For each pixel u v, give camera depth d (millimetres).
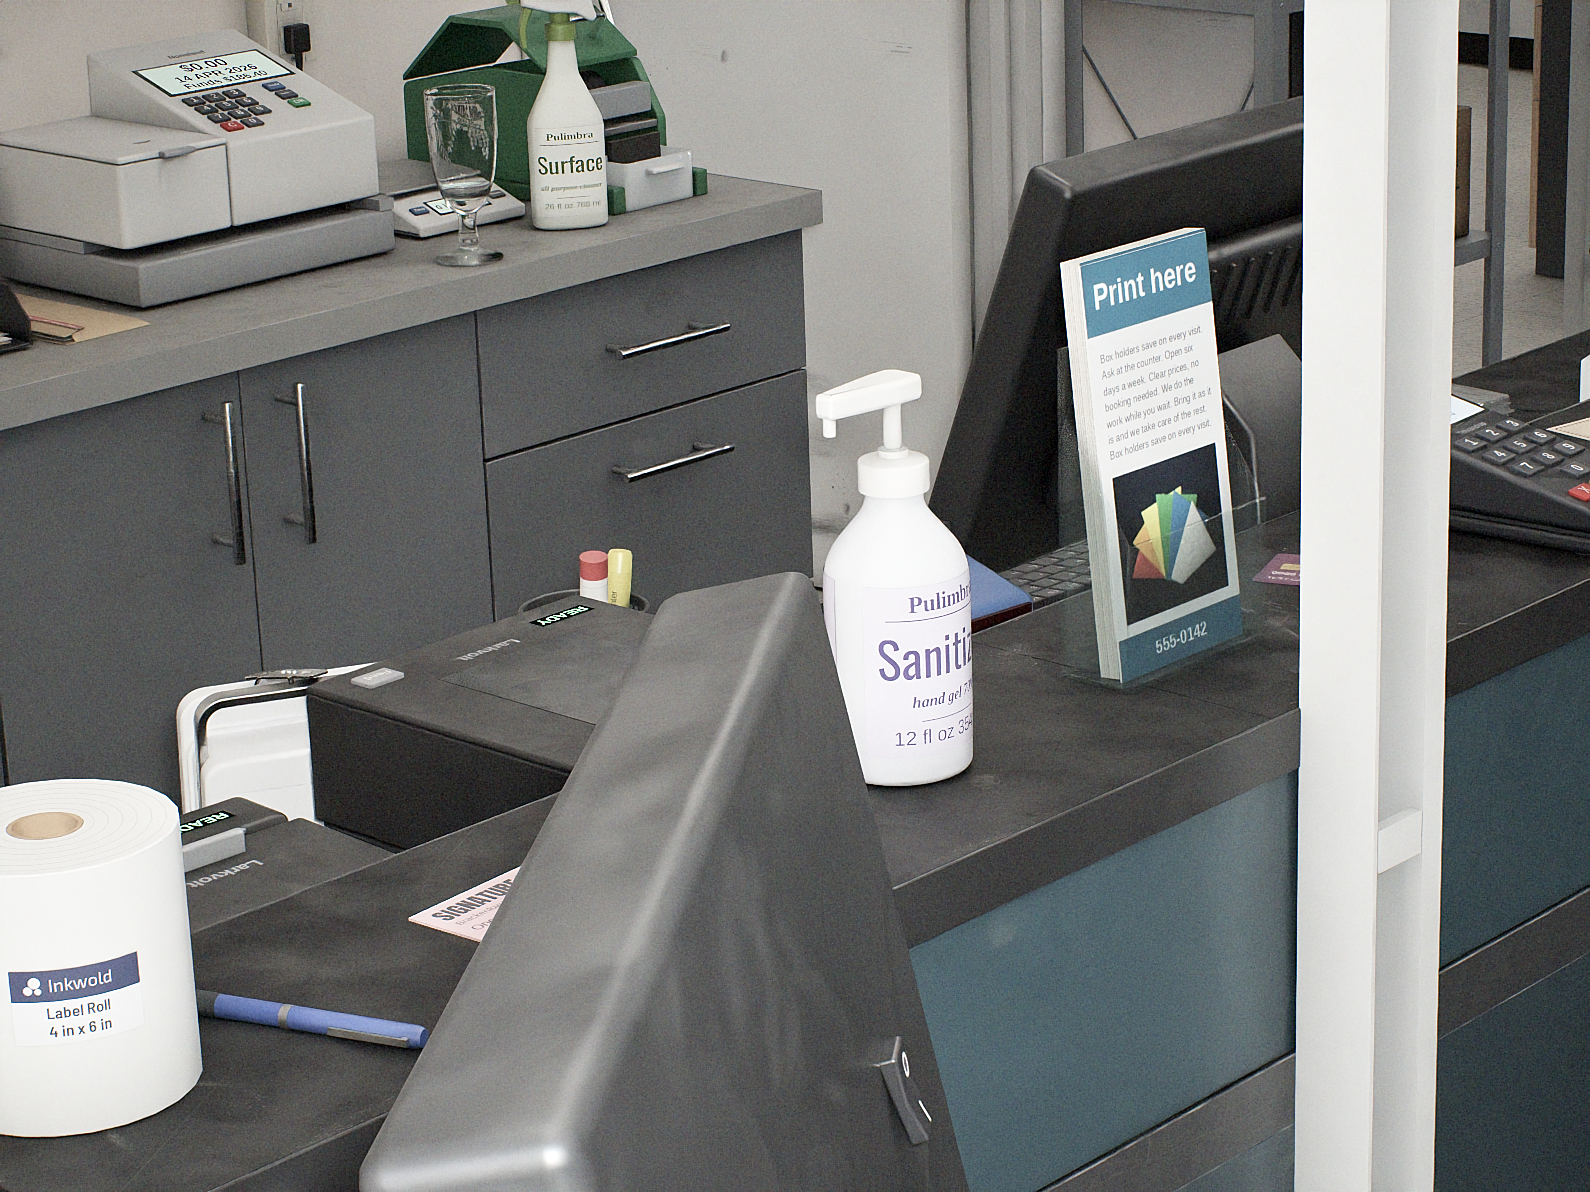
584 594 2211
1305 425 1729
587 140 3991
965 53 5320
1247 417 2198
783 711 724
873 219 5466
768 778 698
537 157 3991
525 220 4077
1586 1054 2052
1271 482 2210
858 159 5456
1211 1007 1772
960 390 5453
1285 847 1793
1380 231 1671
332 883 1598
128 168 3675
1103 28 5376
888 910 791
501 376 3916
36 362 3510
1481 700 1903
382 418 3803
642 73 4203
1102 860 1683
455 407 3875
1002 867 1622
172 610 3647
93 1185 1324
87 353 3538
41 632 3534
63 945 1341
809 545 4330
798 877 707
